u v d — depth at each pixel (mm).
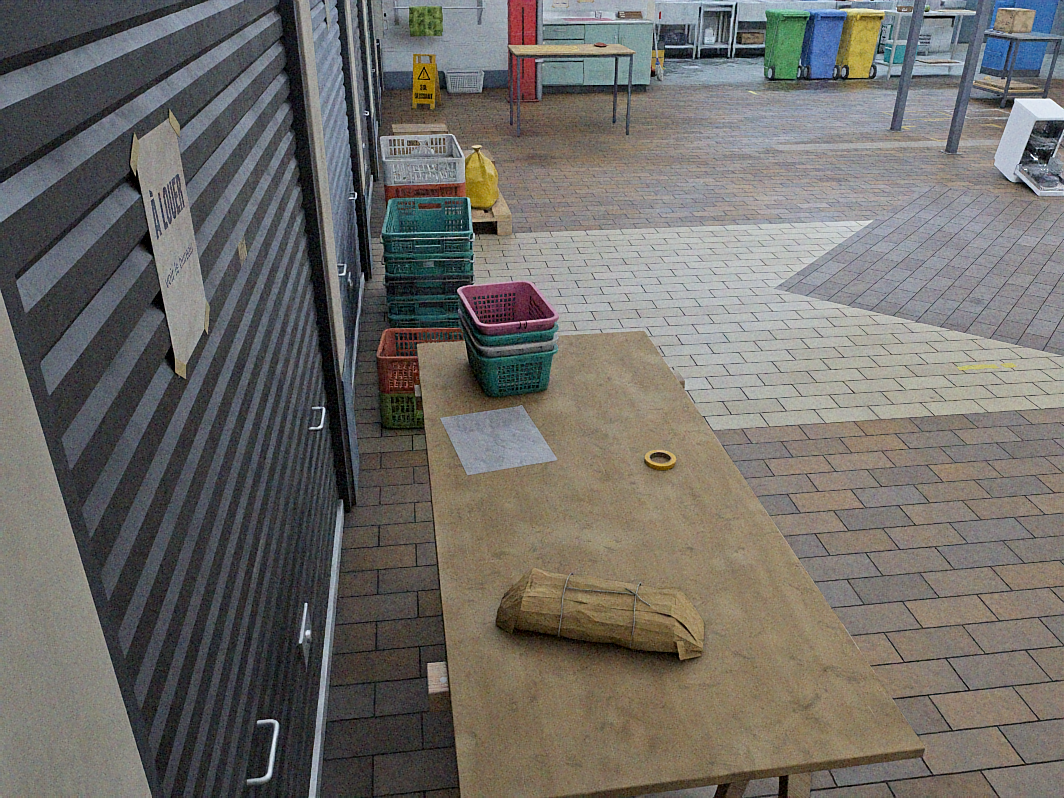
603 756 1304
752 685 1430
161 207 1114
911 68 9012
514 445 2095
